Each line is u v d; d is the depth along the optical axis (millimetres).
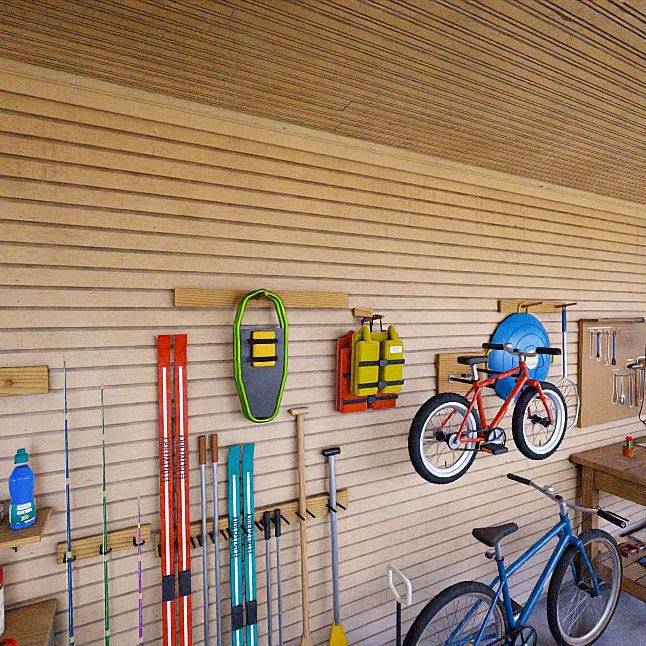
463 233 2161
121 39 1153
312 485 1790
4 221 1274
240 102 1496
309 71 1306
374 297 1913
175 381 1500
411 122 1647
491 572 2334
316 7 1038
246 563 1609
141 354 1460
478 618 2290
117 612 1445
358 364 1693
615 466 2417
